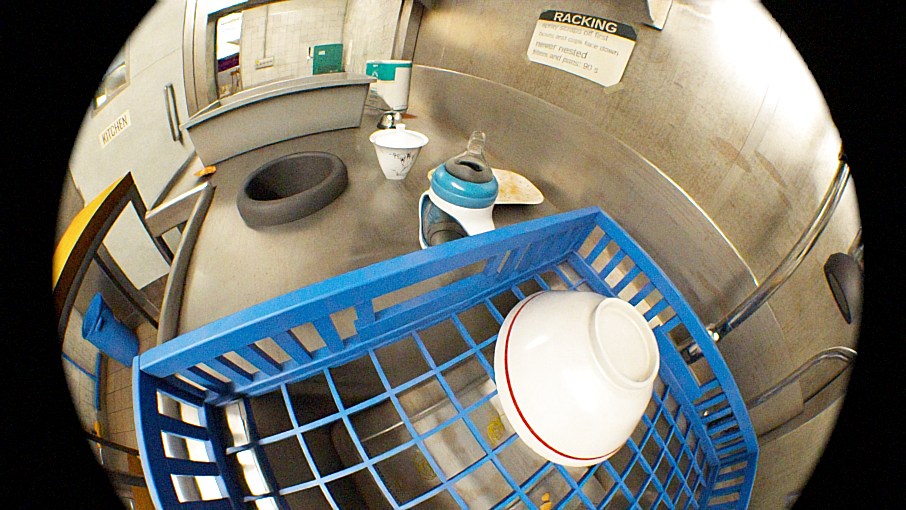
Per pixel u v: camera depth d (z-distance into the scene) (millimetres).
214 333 75
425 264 142
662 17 100
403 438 338
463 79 522
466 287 207
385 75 558
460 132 621
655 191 266
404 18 572
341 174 319
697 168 203
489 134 532
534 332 194
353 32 1320
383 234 288
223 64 2401
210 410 96
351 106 478
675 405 205
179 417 77
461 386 429
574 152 367
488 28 395
